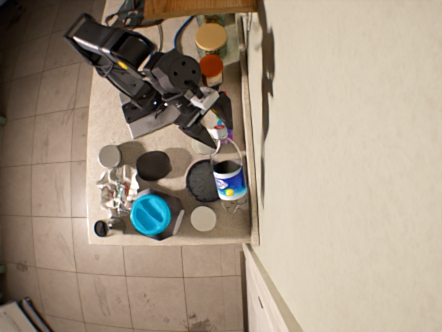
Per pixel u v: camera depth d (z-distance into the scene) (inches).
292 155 15.05
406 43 4.26
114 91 40.11
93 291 69.38
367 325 6.09
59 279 69.65
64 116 76.55
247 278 64.17
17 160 74.71
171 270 70.52
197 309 68.99
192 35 41.35
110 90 40.14
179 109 21.90
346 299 7.74
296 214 14.70
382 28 4.99
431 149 3.99
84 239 71.50
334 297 8.81
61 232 71.69
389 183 5.55
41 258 70.45
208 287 69.89
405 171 4.89
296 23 11.62
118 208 36.44
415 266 4.37
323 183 10.20
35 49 80.45
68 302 68.66
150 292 69.61
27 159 74.74
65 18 82.05
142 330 67.90
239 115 39.46
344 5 6.58
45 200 72.98
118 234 35.29
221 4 21.73
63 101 77.24
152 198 31.42
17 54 80.48
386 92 5.36
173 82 17.66
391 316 4.98
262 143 27.10
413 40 4.01
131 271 70.39
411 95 4.43
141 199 31.39
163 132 39.16
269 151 23.06
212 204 37.78
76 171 74.17
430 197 4.05
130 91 31.39
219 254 71.14
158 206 31.45
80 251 70.99
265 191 26.82
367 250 6.58
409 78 4.40
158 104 38.57
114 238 37.11
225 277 70.28
